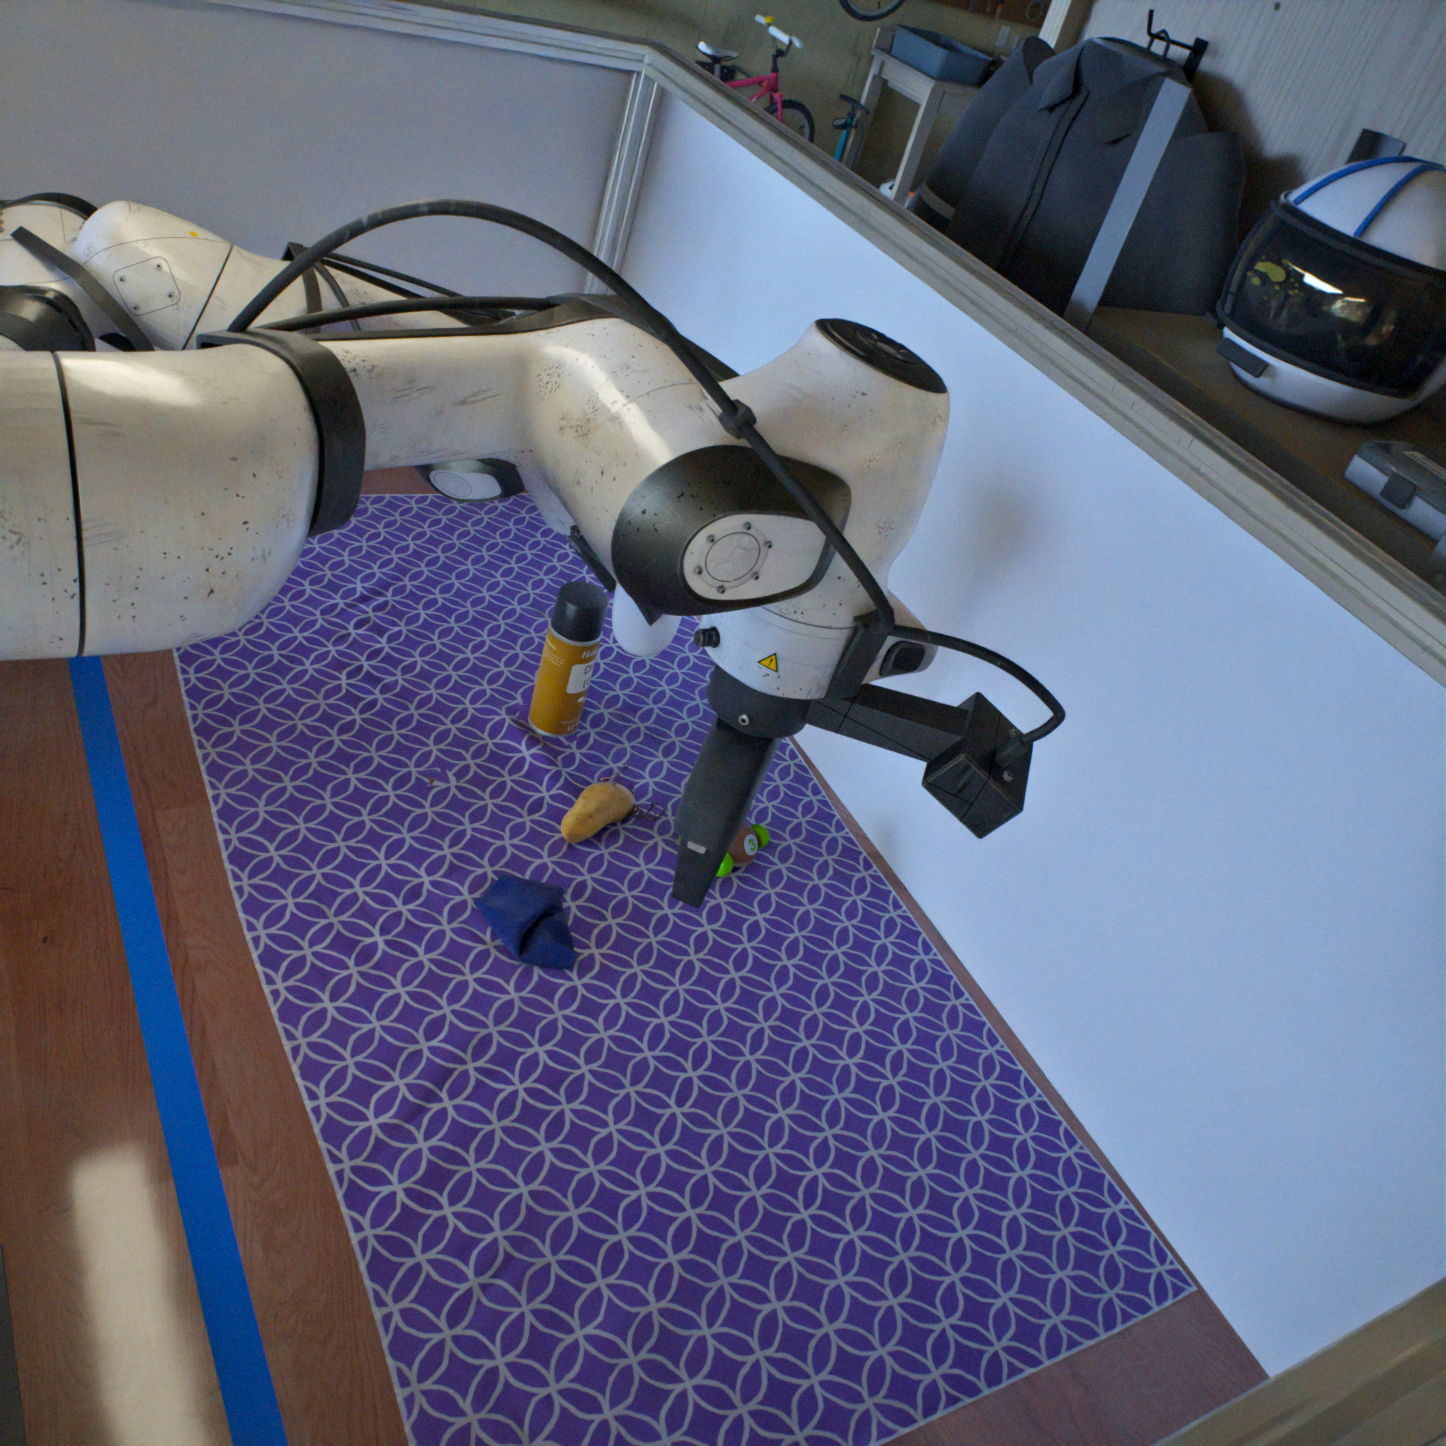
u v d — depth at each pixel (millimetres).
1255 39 1588
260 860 1365
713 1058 1318
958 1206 1253
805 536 572
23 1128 1065
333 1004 1247
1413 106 1429
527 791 1561
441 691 1666
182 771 1436
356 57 1748
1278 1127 1160
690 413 555
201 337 537
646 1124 1235
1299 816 1115
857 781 1672
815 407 565
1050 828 1380
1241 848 1171
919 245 1413
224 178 1772
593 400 580
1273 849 1141
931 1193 1257
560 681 1598
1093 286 1380
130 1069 1135
